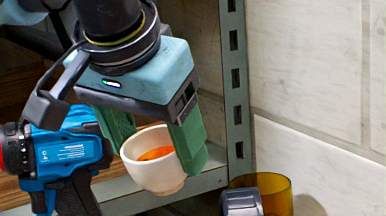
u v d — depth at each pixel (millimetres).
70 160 848
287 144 1133
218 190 1312
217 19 1188
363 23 953
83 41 667
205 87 1263
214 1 1182
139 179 783
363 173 1023
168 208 1471
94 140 846
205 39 1227
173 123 727
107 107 740
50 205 878
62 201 878
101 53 667
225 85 1142
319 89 1048
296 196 1148
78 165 852
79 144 844
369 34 950
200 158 780
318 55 1031
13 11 536
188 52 704
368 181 1019
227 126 1165
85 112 850
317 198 1111
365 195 1030
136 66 684
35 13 555
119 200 1111
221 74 1218
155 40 691
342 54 995
